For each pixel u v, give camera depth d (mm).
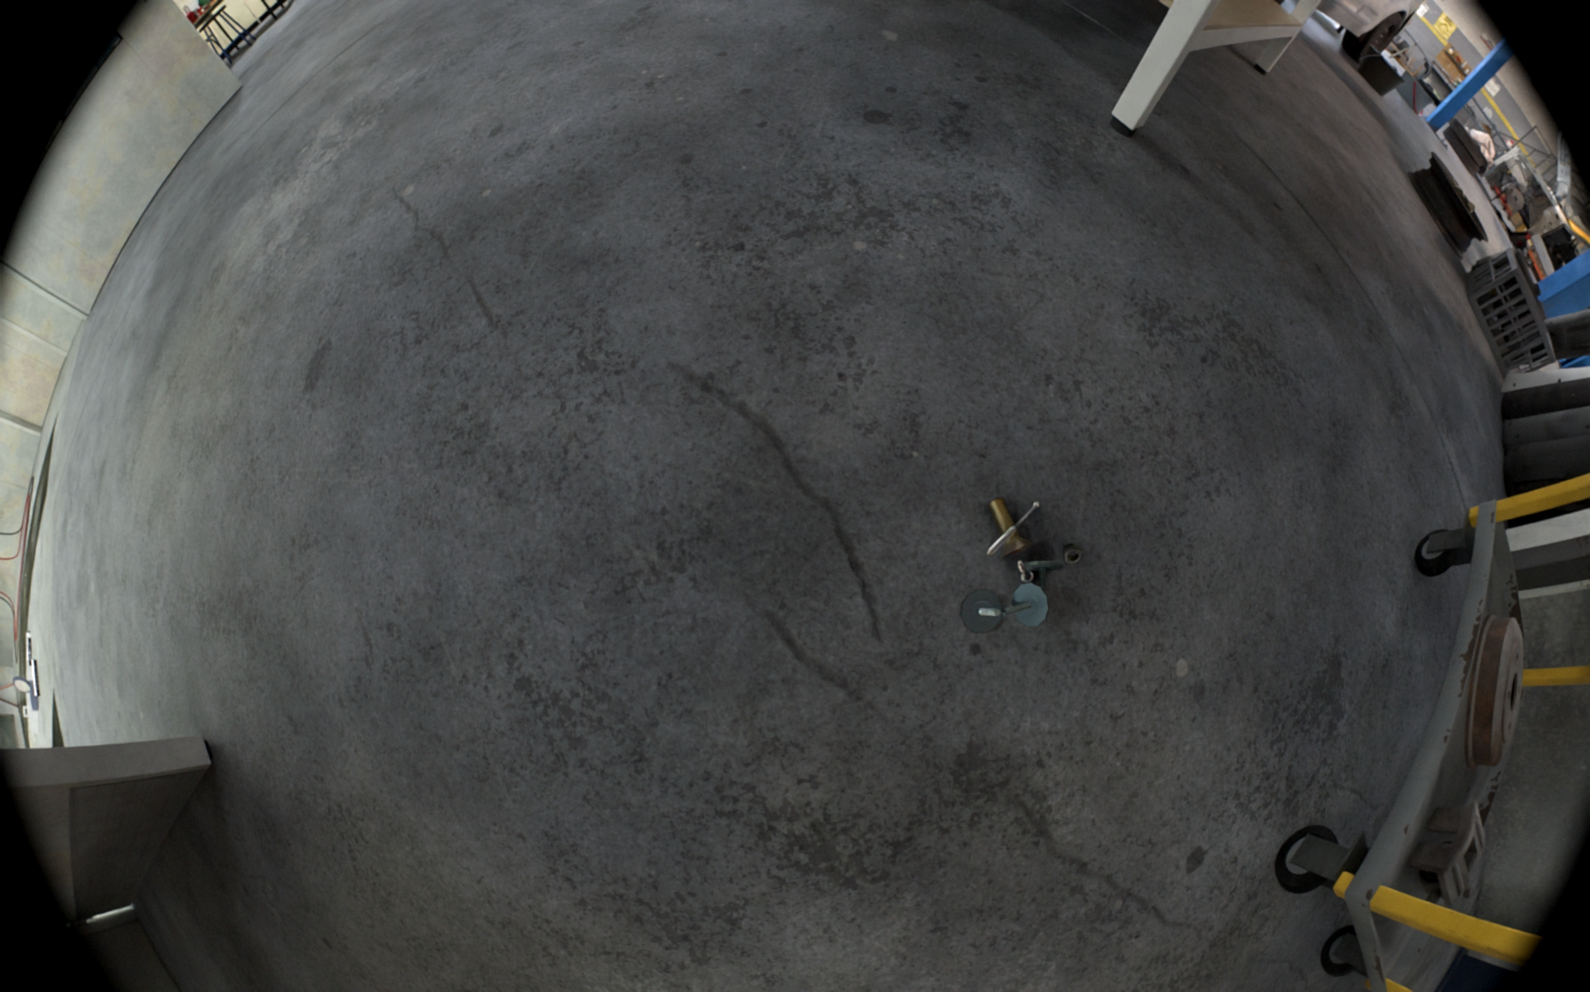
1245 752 386
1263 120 585
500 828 373
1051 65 556
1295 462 443
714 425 439
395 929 339
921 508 428
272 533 417
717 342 453
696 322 457
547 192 491
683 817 382
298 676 389
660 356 451
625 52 548
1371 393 468
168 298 514
